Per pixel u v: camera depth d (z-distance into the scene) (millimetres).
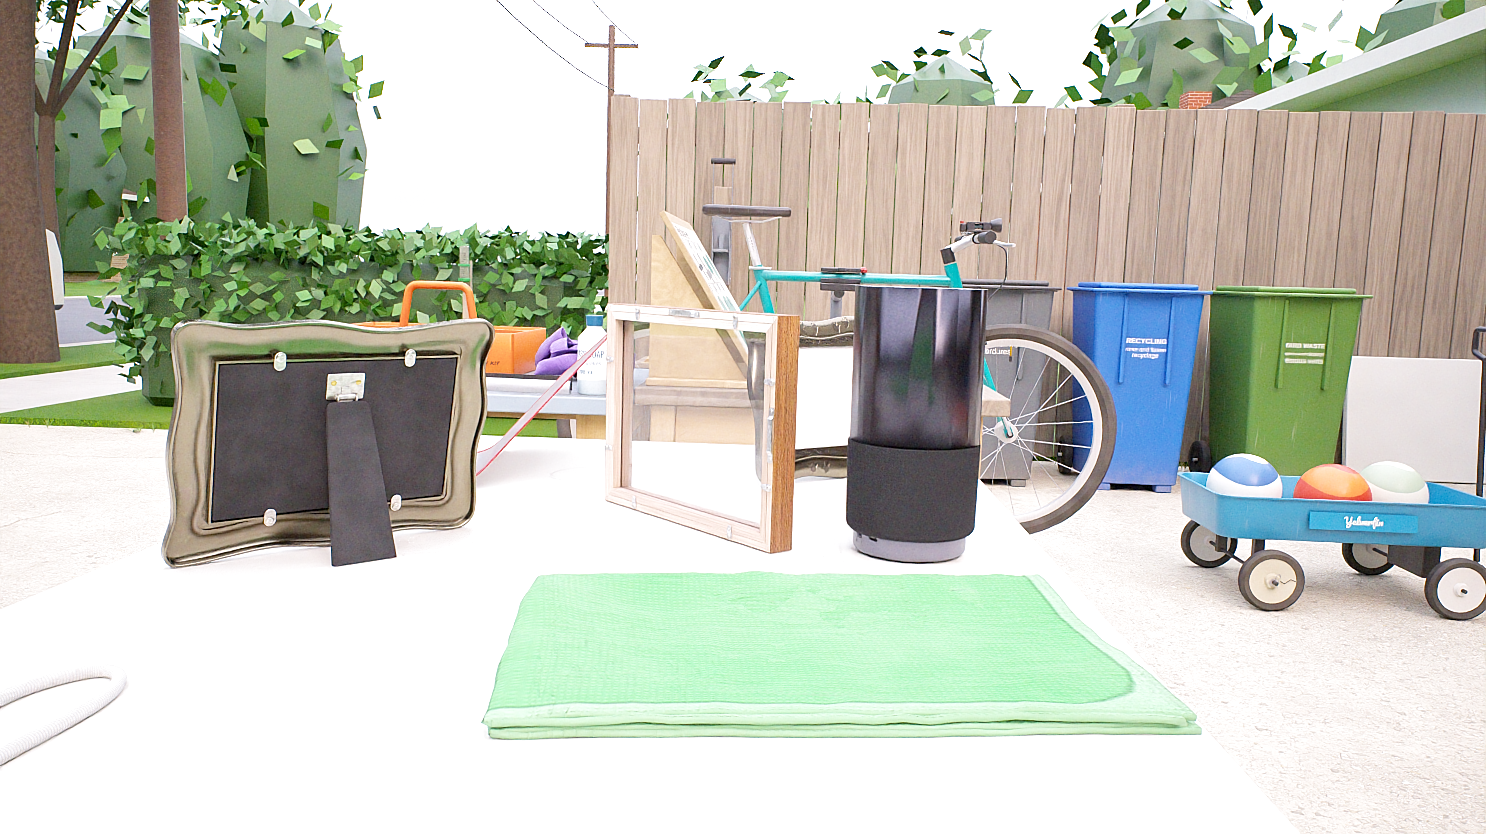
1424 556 3415
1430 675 2799
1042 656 550
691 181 5756
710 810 402
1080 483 3423
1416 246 5628
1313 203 5626
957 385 737
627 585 625
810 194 5735
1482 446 3458
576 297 6408
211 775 420
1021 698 491
